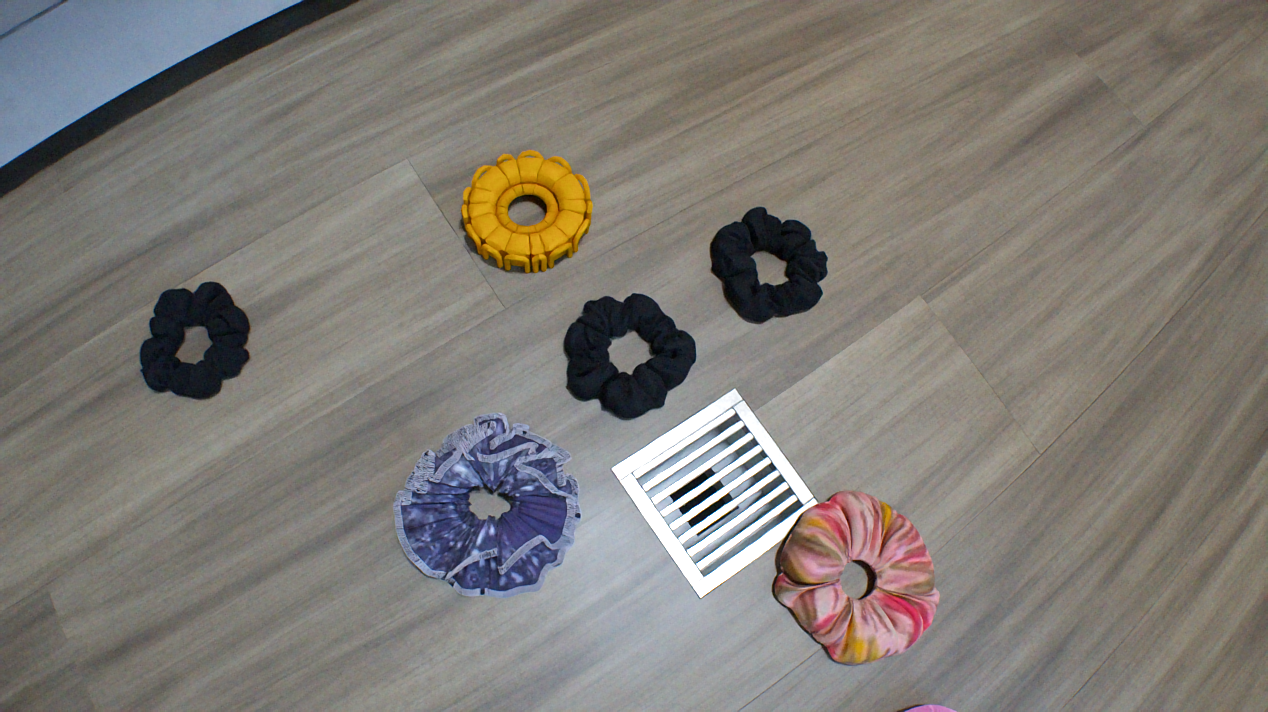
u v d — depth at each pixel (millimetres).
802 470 541
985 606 509
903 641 481
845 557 501
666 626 495
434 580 496
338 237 587
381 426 533
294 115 631
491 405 545
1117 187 669
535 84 656
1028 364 585
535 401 548
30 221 577
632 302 564
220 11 579
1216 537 537
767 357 572
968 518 534
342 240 586
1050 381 581
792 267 588
